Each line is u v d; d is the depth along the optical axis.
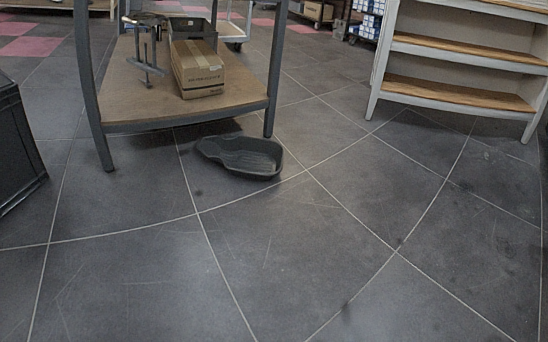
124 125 0.597
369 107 1.263
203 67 0.867
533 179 0.613
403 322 0.225
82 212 0.358
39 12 1.819
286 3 0.953
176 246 0.390
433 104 1.126
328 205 0.651
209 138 0.853
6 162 0.268
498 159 0.818
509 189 0.603
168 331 0.168
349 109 1.395
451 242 0.438
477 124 1.188
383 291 0.318
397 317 0.240
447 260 0.377
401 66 1.451
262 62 2.025
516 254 0.316
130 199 0.486
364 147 1.015
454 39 1.313
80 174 0.480
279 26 0.950
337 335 0.212
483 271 0.304
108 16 2.404
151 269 0.297
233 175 0.740
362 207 0.642
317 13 3.696
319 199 0.678
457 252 0.395
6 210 0.215
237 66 1.277
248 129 1.062
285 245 0.473
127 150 0.692
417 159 0.911
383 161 0.908
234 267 0.374
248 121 1.132
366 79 1.928
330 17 3.856
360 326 0.230
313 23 4.226
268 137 1.019
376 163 0.894
